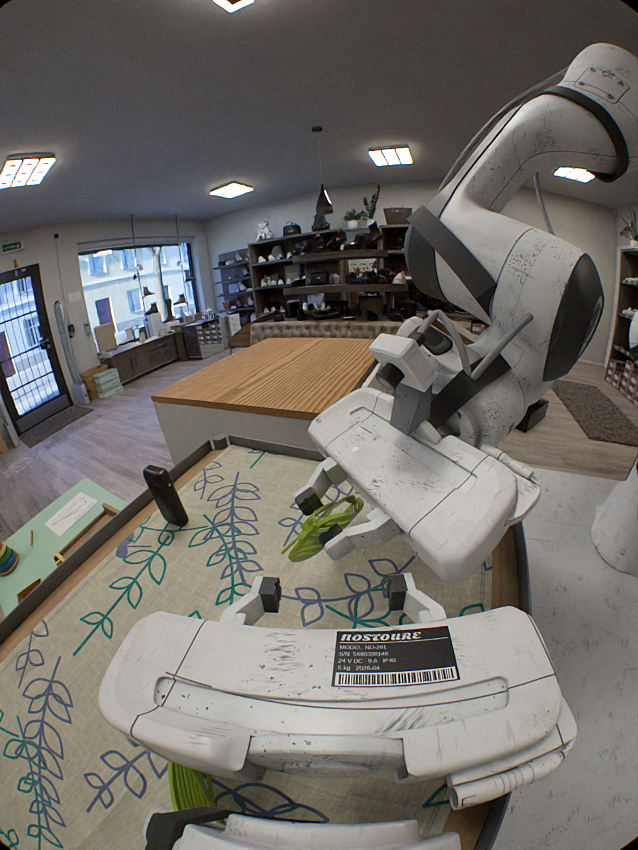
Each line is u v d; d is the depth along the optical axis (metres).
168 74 0.738
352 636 0.109
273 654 0.101
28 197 1.383
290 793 0.087
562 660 0.188
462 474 0.169
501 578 0.231
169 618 0.117
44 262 2.431
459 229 0.175
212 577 0.267
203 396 0.783
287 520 0.339
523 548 0.238
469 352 0.208
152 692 0.074
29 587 0.486
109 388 3.401
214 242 5.120
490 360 0.176
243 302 5.531
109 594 0.235
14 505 1.441
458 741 0.051
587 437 1.698
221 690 0.082
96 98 0.676
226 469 0.440
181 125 1.415
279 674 0.091
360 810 0.071
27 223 1.878
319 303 4.767
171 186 2.718
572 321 0.136
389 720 0.068
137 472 1.821
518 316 0.165
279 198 4.216
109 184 2.030
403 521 0.162
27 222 1.855
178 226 4.404
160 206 3.357
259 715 0.073
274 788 0.090
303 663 0.096
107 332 3.715
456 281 0.196
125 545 0.301
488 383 0.186
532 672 0.068
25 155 0.788
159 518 0.346
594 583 0.259
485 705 0.064
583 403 2.174
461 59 0.652
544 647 0.077
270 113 1.515
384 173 3.120
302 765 0.053
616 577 0.249
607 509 0.318
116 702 0.060
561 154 0.124
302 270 4.766
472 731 0.054
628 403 2.129
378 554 0.283
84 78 0.445
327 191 3.910
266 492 0.387
